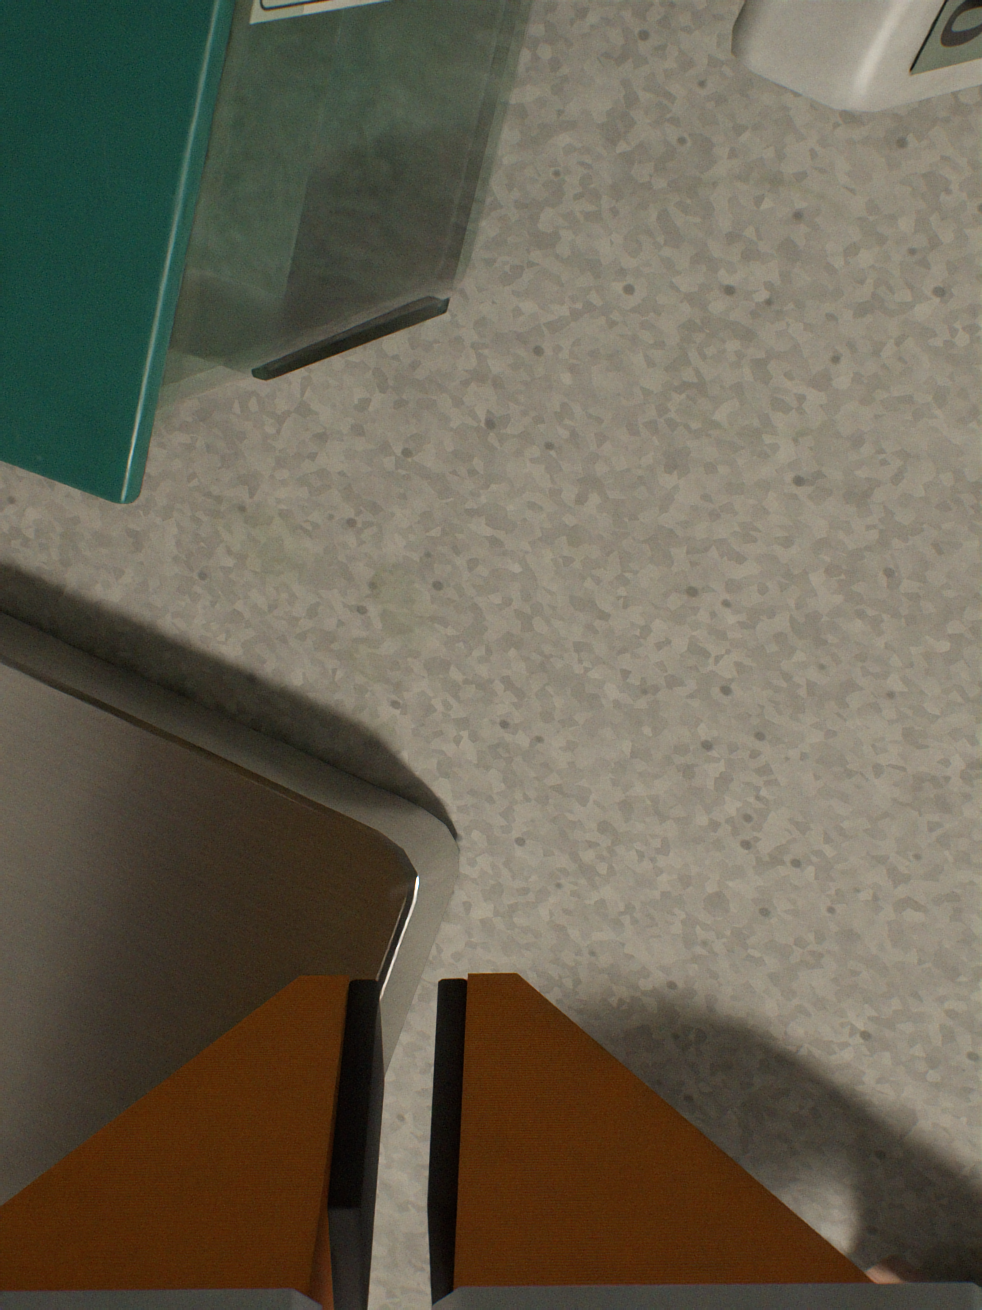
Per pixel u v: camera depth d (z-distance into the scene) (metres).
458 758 0.684
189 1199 0.219
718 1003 0.672
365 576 0.679
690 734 0.653
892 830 0.637
